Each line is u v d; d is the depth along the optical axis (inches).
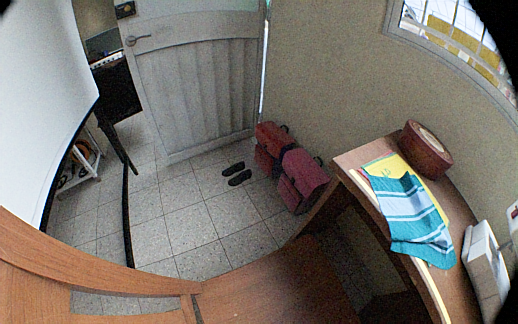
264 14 27.93
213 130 51.27
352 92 21.48
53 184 11.82
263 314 14.07
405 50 9.97
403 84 12.84
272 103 45.09
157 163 52.59
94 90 24.77
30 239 2.03
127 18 17.33
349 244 32.94
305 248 18.68
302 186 33.09
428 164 9.34
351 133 25.19
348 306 13.53
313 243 19.02
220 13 24.94
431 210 7.74
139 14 18.13
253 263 17.76
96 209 40.54
